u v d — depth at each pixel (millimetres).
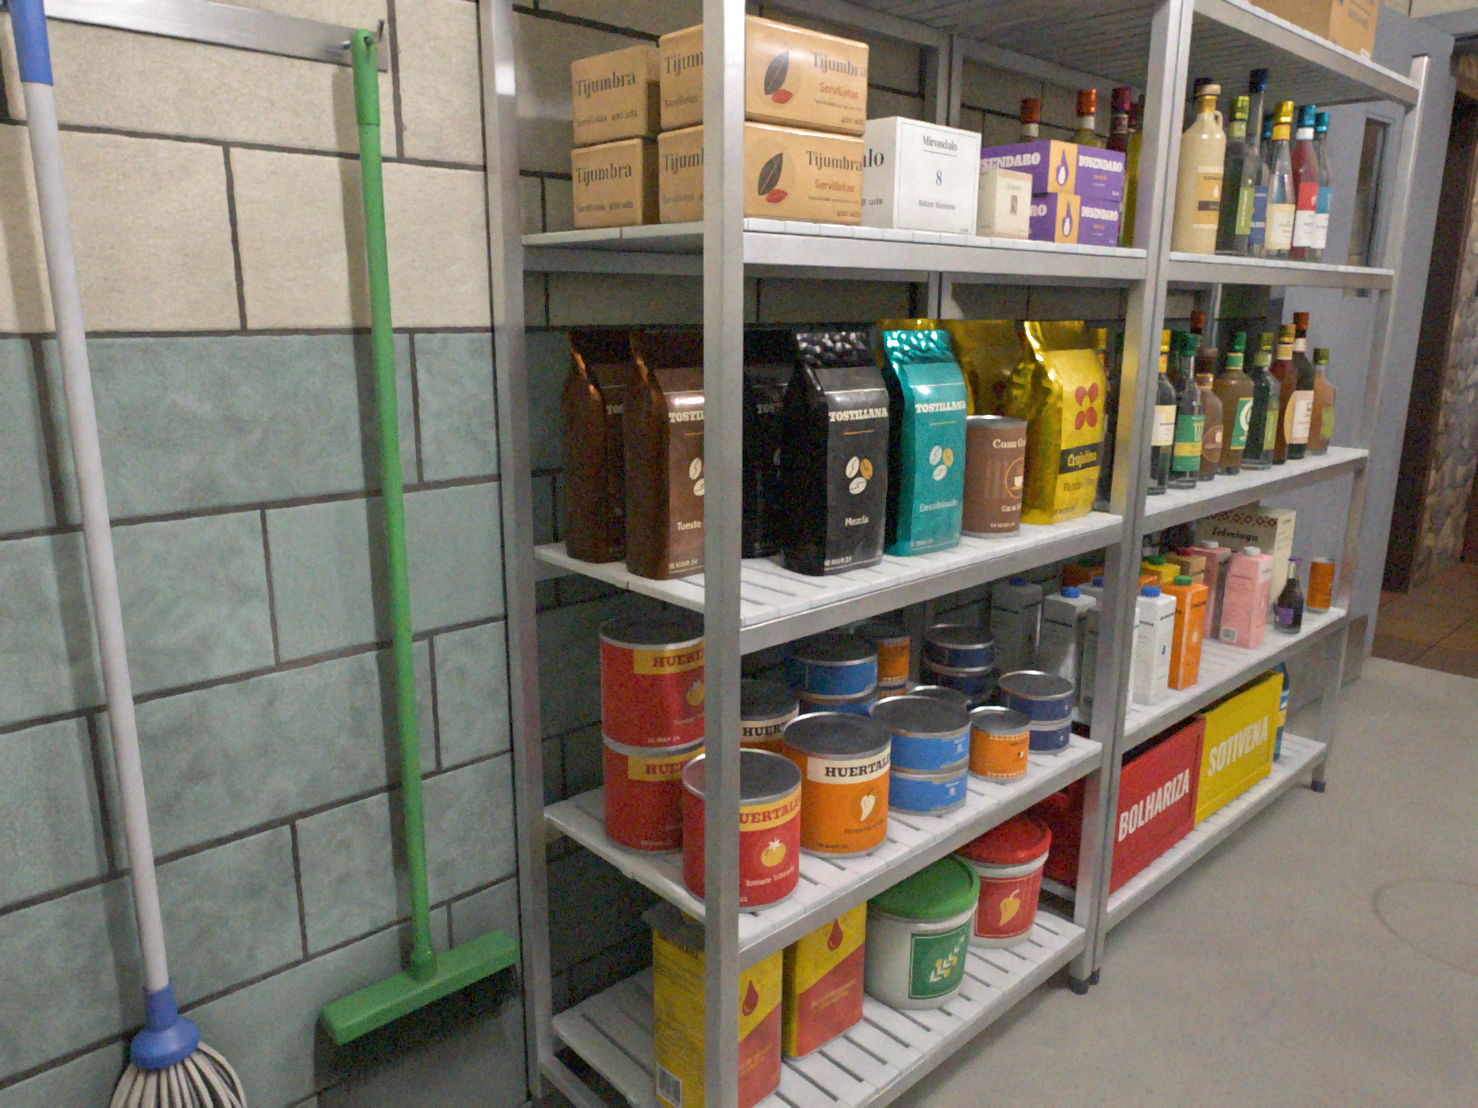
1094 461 1702
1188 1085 1702
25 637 1084
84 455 1035
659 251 1499
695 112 1116
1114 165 1571
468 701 1459
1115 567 1744
